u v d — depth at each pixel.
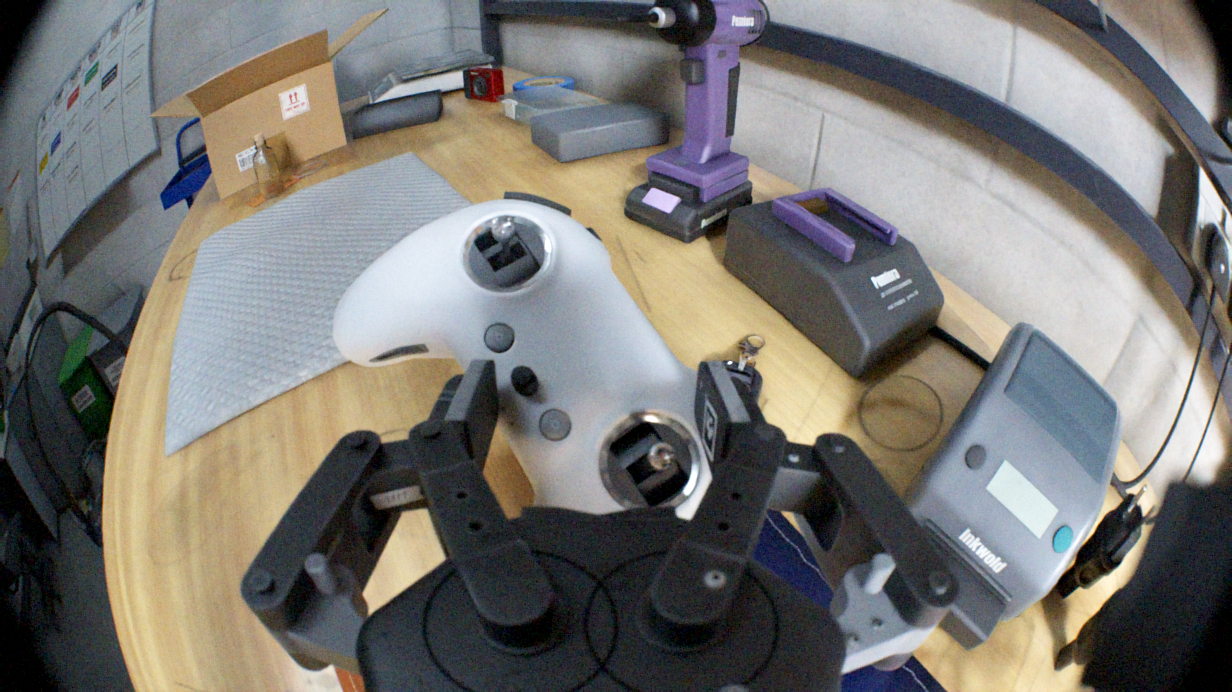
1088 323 0.261
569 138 0.552
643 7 0.563
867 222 0.336
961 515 0.173
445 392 0.140
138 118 0.825
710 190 0.415
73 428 0.825
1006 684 0.128
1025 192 0.289
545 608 0.062
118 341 0.836
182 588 0.163
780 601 0.072
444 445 0.108
